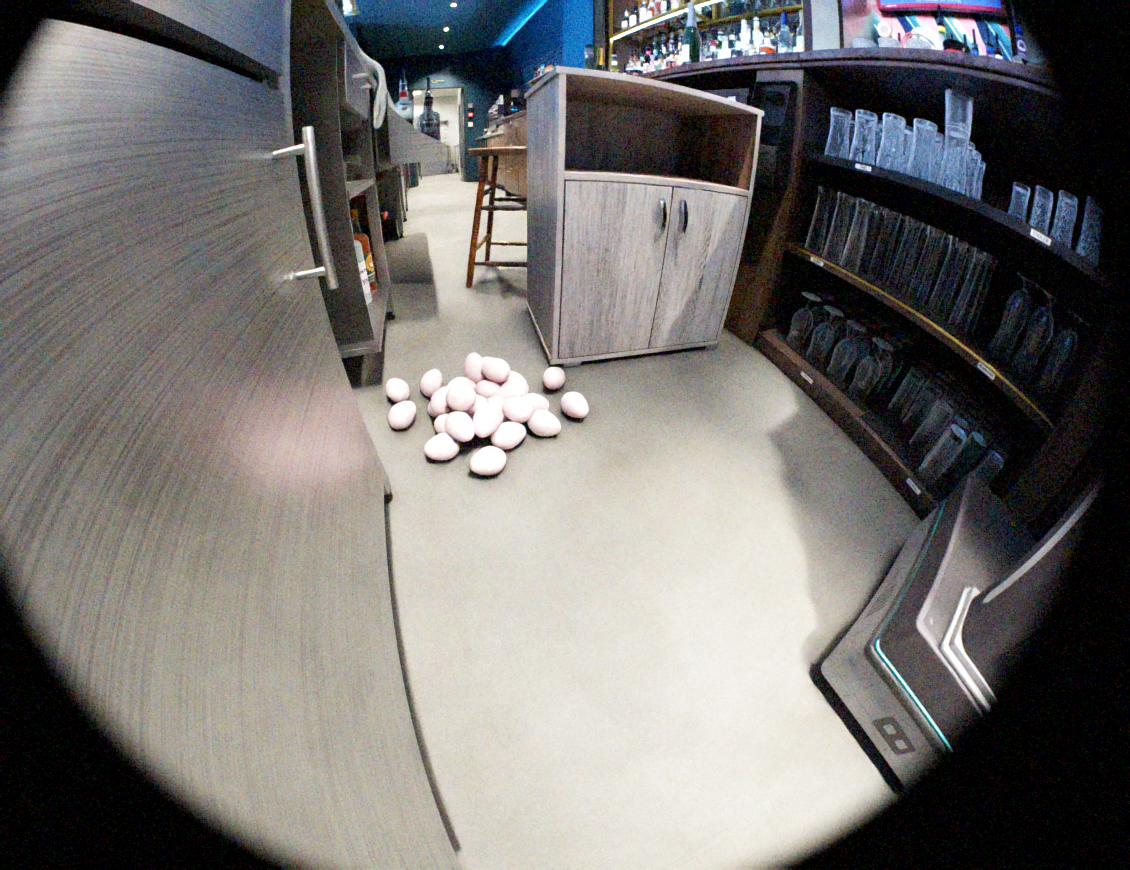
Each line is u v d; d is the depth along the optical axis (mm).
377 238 1089
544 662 355
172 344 110
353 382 922
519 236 2340
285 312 266
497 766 210
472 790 174
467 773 197
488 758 221
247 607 106
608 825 120
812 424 743
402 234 2420
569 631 398
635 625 398
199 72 100
